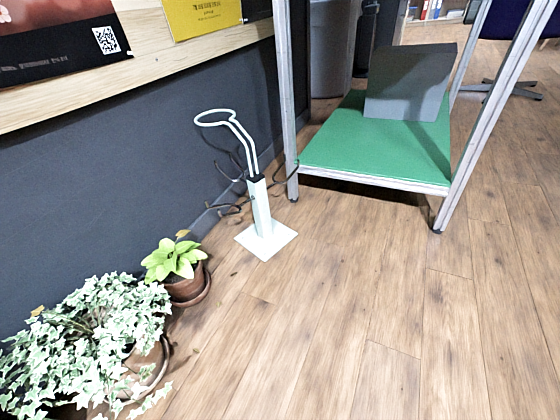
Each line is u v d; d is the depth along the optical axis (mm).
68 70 563
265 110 1425
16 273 584
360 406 646
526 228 1028
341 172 1056
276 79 1461
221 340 800
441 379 675
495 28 1816
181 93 883
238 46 1059
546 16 594
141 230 855
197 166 1032
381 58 1217
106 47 621
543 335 736
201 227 1119
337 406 650
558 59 2567
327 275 945
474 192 1218
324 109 2203
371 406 644
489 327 761
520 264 910
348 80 1747
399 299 849
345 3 1926
